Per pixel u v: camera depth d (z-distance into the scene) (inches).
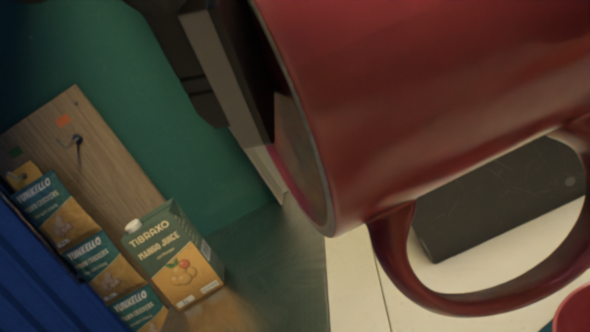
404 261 5.13
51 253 49.31
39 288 95.19
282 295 29.11
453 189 22.33
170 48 3.65
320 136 3.81
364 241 29.03
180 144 42.93
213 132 42.40
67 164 43.44
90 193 44.46
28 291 96.72
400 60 3.82
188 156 43.34
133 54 40.09
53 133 42.37
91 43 39.87
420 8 3.80
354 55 3.74
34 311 98.56
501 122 4.41
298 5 3.70
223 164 43.52
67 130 42.22
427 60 3.87
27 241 92.32
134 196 44.43
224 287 33.96
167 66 40.36
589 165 5.82
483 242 23.40
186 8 3.27
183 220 33.89
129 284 46.13
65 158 43.23
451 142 4.31
